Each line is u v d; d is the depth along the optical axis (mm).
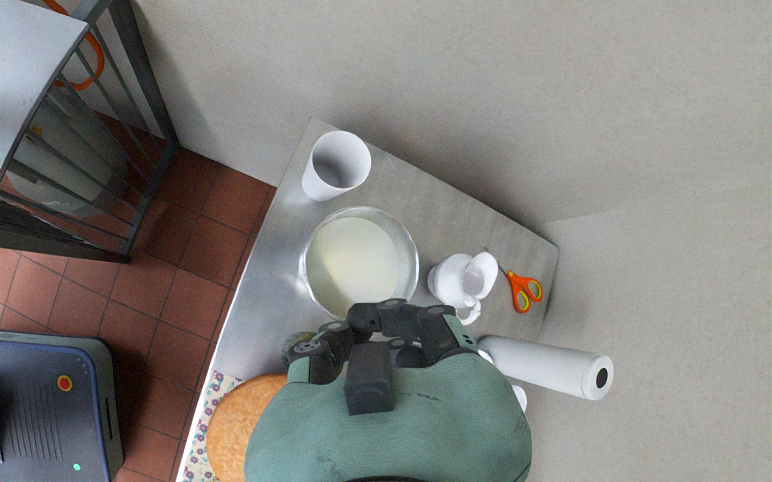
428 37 416
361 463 94
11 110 329
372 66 510
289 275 522
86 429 791
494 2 327
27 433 714
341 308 511
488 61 419
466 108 532
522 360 506
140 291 1116
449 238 619
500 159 635
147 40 581
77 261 1039
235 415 381
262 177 1255
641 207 569
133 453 1037
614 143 459
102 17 523
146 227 1141
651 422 407
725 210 406
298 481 99
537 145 549
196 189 1213
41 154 651
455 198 630
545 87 420
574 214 718
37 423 733
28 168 417
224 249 1234
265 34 499
